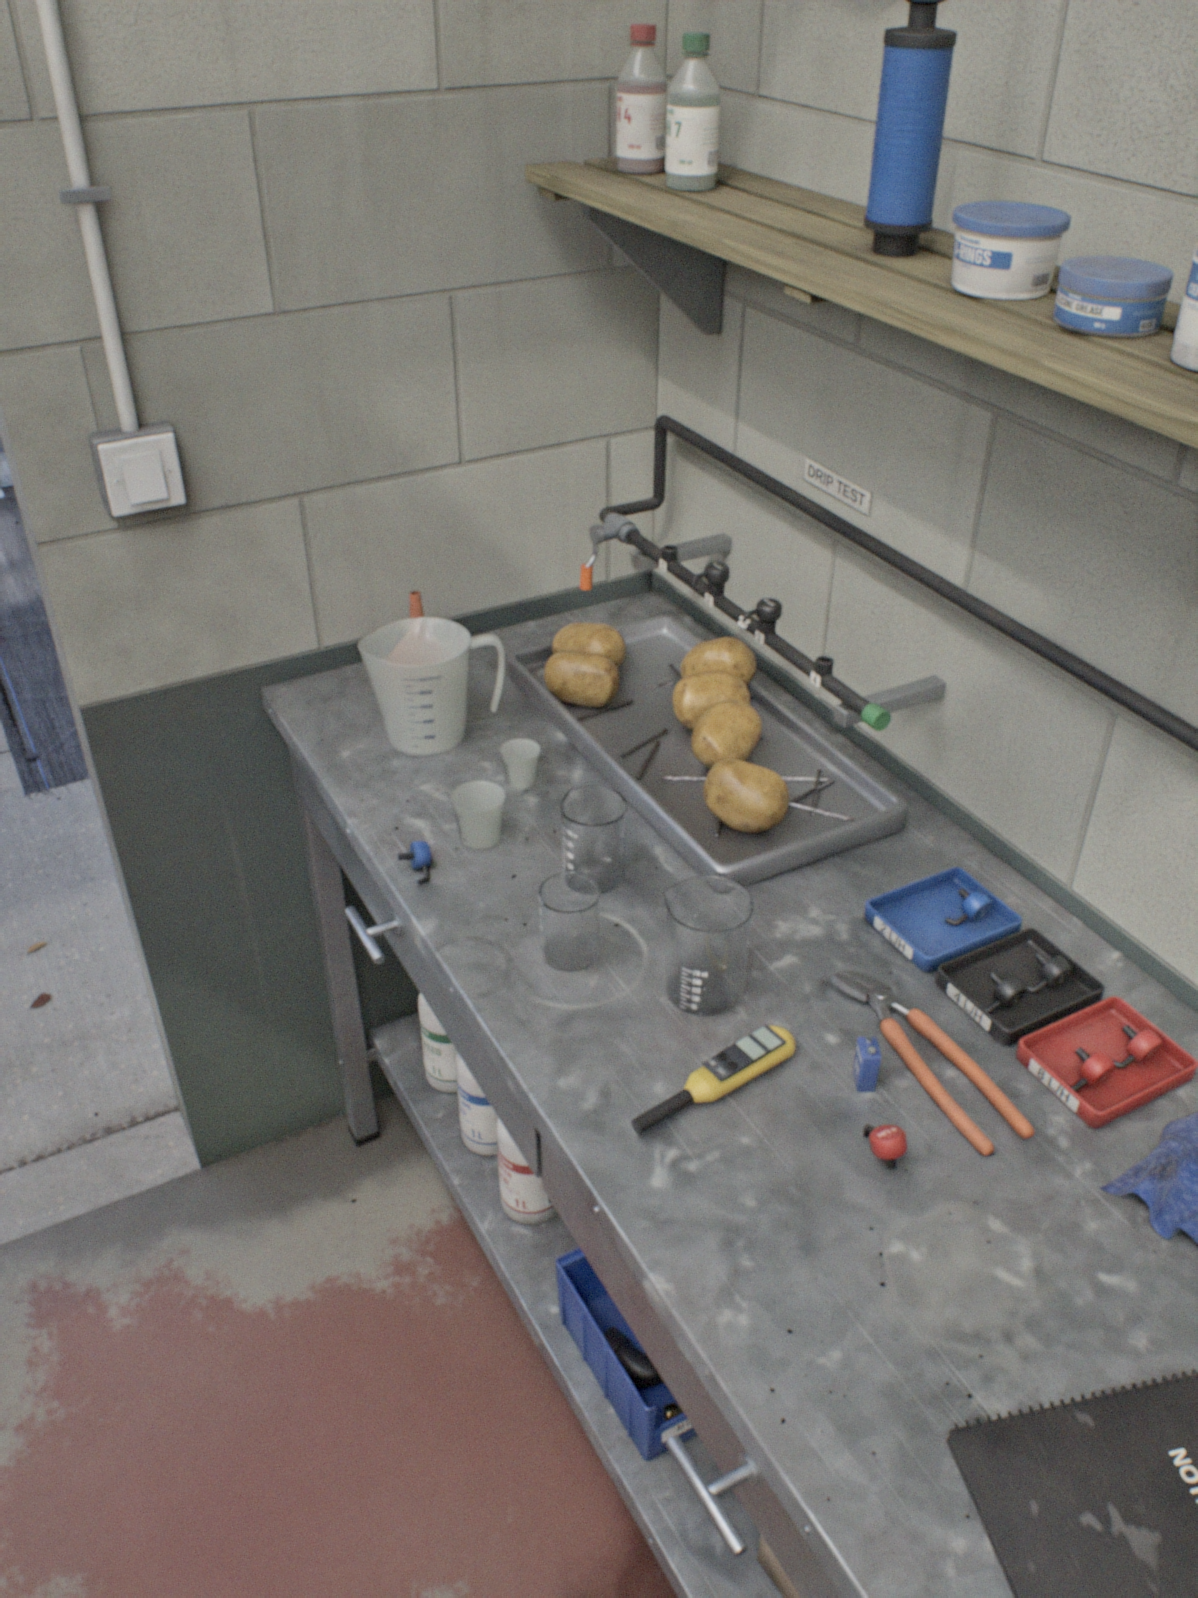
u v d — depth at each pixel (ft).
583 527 6.330
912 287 3.643
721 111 5.118
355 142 4.933
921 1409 3.129
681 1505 5.079
